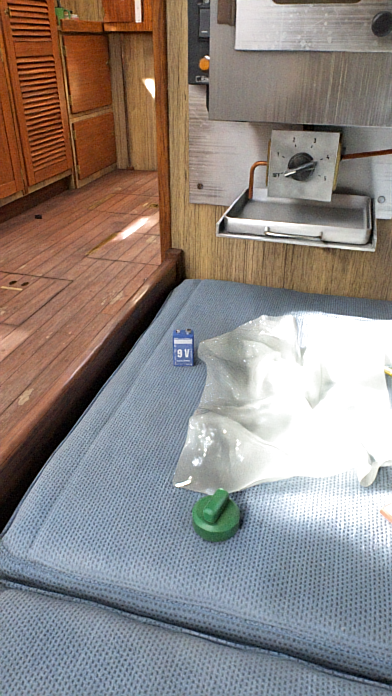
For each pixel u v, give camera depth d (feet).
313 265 2.943
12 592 1.310
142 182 10.901
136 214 8.922
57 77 9.048
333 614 1.232
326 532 1.421
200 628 1.287
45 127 8.965
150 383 2.042
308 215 2.507
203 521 1.376
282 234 2.141
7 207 8.569
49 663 1.127
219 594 1.294
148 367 2.152
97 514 1.476
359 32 1.716
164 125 2.748
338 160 2.059
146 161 11.794
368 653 1.194
